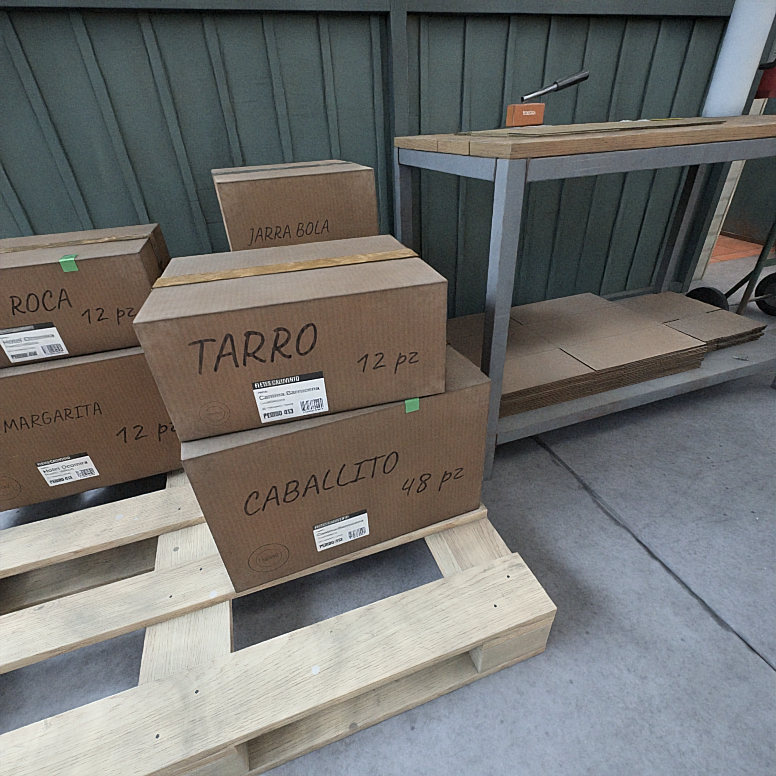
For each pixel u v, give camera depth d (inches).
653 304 63.22
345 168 34.68
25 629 28.60
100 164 47.76
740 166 82.77
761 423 52.11
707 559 36.98
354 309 22.96
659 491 43.71
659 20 59.85
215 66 46.50
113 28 42.80
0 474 35.99
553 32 55.82
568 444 50.47
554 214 69.80
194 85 47.02
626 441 50.45
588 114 63.27
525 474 46.63
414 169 59.07
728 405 55.49
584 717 27.80
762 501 42.02
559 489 44.56
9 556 33.66
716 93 52.97
